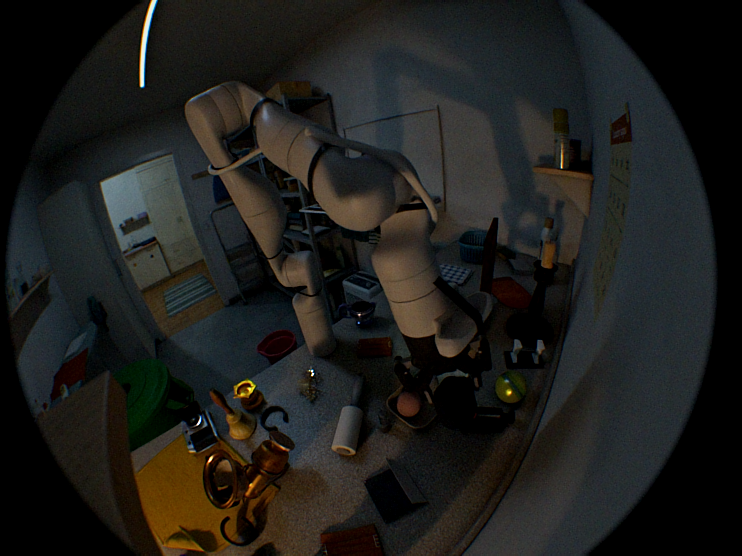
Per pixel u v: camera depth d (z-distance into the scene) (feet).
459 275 3.369
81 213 3.762
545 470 0.590
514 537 0.383
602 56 0.478
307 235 6.350
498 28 2.124
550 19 1.433
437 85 3.403
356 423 1.577
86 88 1.683
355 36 3.789
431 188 4.550
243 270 9.832
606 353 0.554
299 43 4.469
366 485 1.251
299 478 1.341
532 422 1.290
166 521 0.847
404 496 1.151
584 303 1.327
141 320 6.831
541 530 0.279
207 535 0.857
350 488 1.261
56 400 1.593
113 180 10.507
